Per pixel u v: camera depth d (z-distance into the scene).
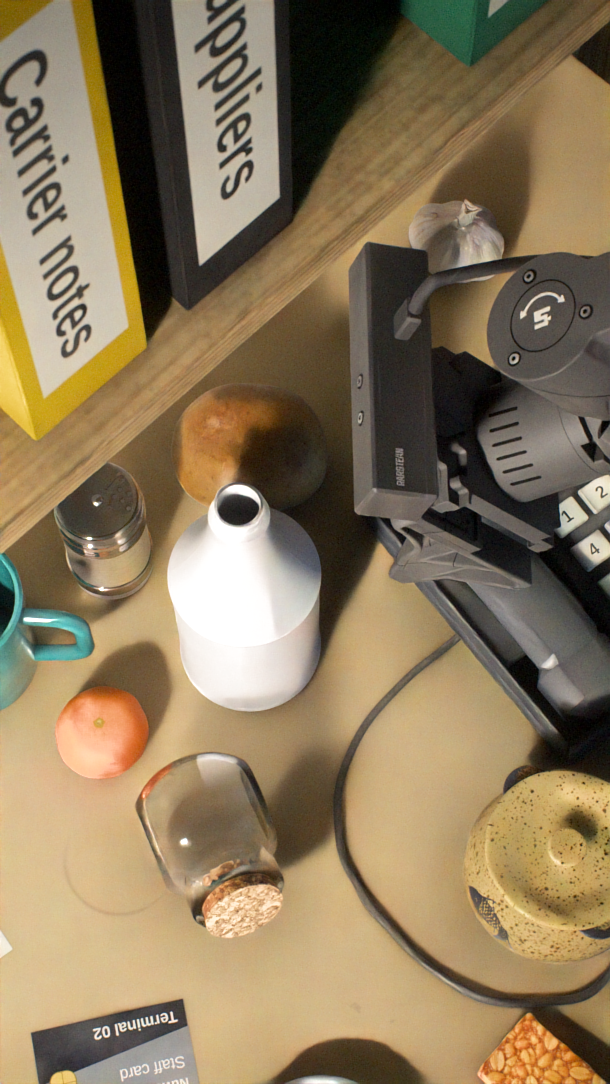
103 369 0.725
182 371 0.738
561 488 0.934
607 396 0.849
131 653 1.205
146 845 1.160
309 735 1.184
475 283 1.298
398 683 1.189
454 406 0.902
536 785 1.077
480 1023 1.119
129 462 1.253
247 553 1.027
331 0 0.798
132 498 1.144
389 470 0.860
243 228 0.731
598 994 1.124
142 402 0.732
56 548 1.232
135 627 1.212
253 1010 1.124
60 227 0.631
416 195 1.324
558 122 1.343
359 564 1.225
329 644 1.205
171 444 1.214
